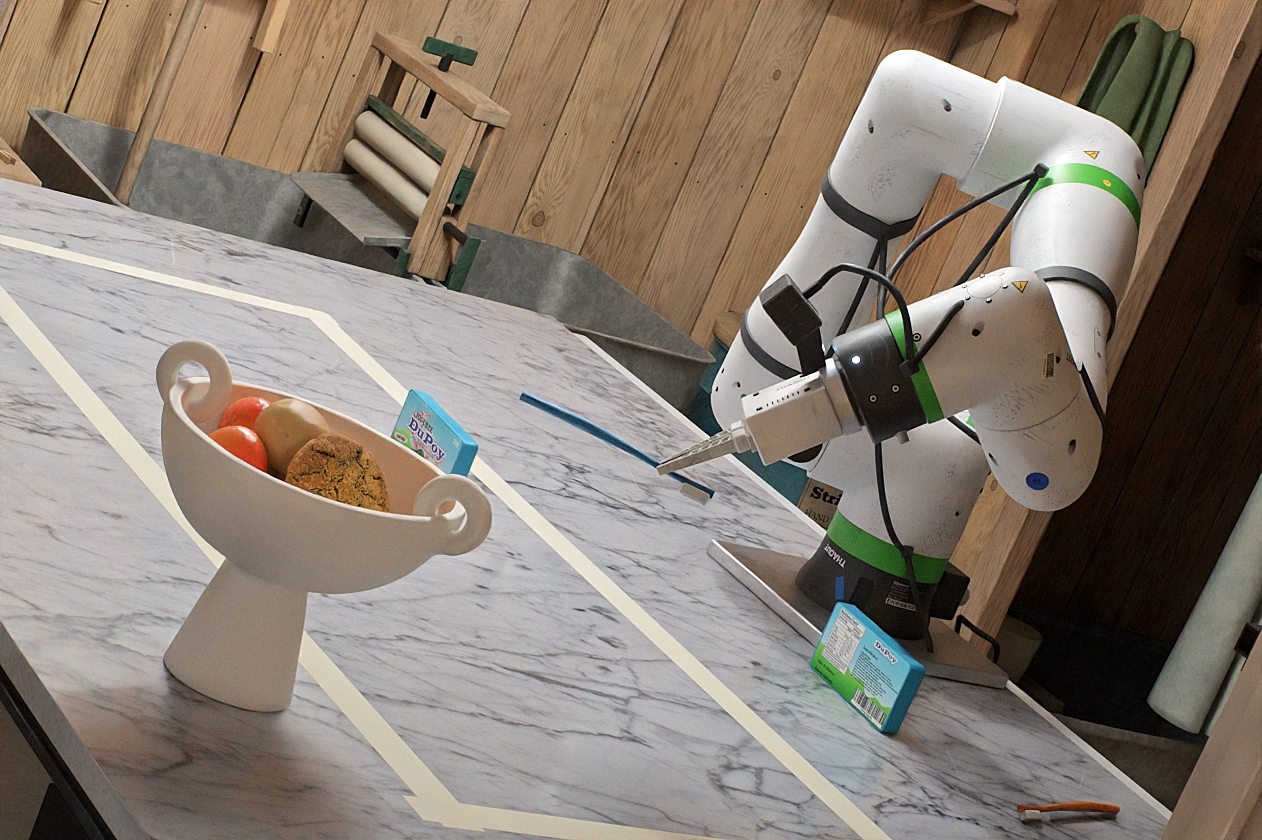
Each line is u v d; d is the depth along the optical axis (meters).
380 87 4.926
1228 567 5.344
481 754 2.525
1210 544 6.251
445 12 4.926
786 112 5.319
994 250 5.232
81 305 3.329
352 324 3.729
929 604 3.324
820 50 5.298
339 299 3.824
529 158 5.112
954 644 3.360
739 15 5.191
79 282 3.416
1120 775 3.207
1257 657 1.705
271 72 4.822
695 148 5.260
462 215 4.502
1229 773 1.688
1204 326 5.993
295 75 4.845
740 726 2.860
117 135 4.664
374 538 2.313
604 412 3.811
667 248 5.318
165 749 2.271
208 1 4.720
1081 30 5.157
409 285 4.051
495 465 3.381
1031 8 5.276
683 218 5.308
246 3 4.753
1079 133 2.996
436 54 4.582
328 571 2.331
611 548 3.253
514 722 2.629
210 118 4.805
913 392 2.619
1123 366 5.934
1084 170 2.953
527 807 2.453
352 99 4.751
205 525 2.338
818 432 2.627
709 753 2.753
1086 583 6.126
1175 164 4.876
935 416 2.641
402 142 4.627
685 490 2.672
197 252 3.764
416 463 2.499
